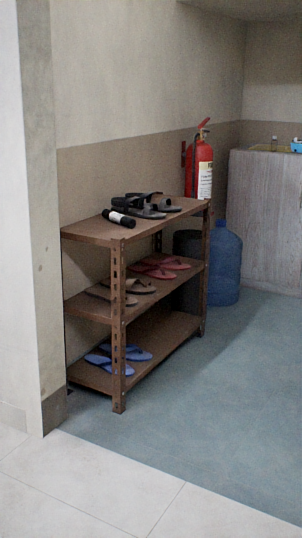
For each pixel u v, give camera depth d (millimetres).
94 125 2139
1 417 2015
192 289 2793
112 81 2195
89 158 2148
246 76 3457
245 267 3330
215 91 3114
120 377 2037
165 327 2603
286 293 3263
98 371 2204
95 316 2017
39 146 1659
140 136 2464
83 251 2223
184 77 2744
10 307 1829
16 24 1493
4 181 1680
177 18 2576
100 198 2265
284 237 3151
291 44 3269
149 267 2521
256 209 3189
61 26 1870
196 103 2920
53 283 1840
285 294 3269
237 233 3293
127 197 2292
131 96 2339
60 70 1905
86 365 2248
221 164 3389
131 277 2250
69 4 1887
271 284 3296
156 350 2383
